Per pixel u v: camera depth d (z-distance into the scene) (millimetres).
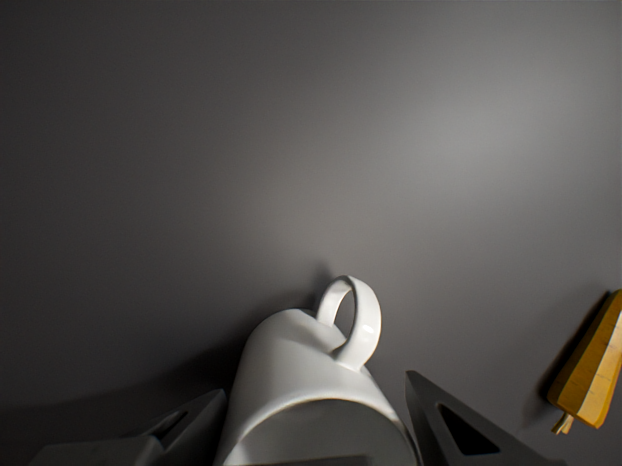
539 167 216
